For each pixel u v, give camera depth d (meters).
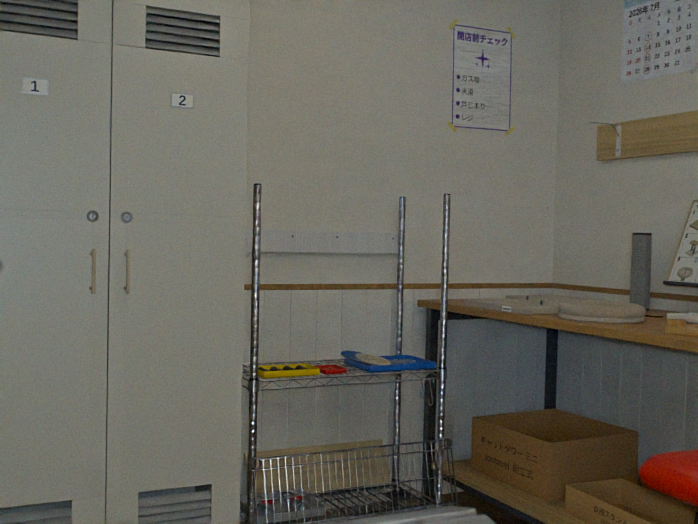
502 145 3.438
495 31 3.398
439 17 3.277
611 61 3.277
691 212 2.876
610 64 3.281
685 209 2.947
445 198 2.880
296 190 3.036
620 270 3.226
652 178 3.084
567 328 2.475
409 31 3.219
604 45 3.312
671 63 3.002
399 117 3.215
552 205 3.568
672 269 2.848
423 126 3.265
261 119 2.964
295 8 3.005
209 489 2.737
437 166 3.301
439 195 3.311
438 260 3.322
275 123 2.988
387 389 3.239
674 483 1.470
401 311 3.174
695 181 2.908
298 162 3.035
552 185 3.564
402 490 3.010
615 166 3.254
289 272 3.036
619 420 3.223
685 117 2.919
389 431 3.250
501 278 3.464
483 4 3.368
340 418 3.152
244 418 2.980
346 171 3.123
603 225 3.310
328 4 3.062
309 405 3.092
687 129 2.911
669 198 3.012
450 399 3.372
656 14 3.068
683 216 2.954
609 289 3.273
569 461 2.830
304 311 3.067
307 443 3.095
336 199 3.109
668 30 3.016
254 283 2.576
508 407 3.505
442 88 3.297
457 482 3.075
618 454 2.940
